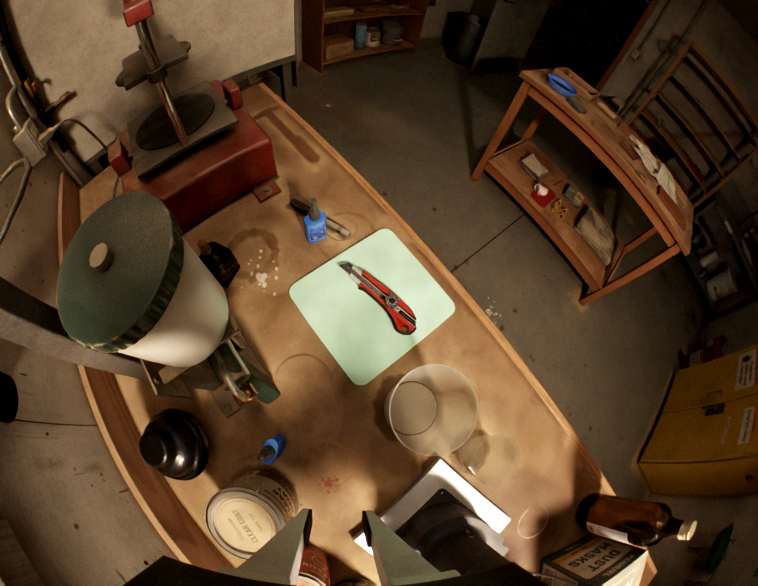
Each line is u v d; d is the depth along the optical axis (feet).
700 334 5.835
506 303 5.120
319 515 1.208
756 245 3.916
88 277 0.386
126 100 1.849
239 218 1.752
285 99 3.463
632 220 6.854
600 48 14.211
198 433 1.064
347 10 5.794
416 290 1.712
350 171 1.995
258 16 2.081
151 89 1.985
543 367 4.759
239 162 1.536
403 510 1.227
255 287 1.606
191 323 0.561
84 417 0.854
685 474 2.794
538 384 1.607
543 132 7.548
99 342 0.353
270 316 1.559
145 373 0.732
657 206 2.936
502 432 1.478
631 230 6.655
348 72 7.295
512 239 5.678
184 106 1.448
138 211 0.449
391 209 1.914
